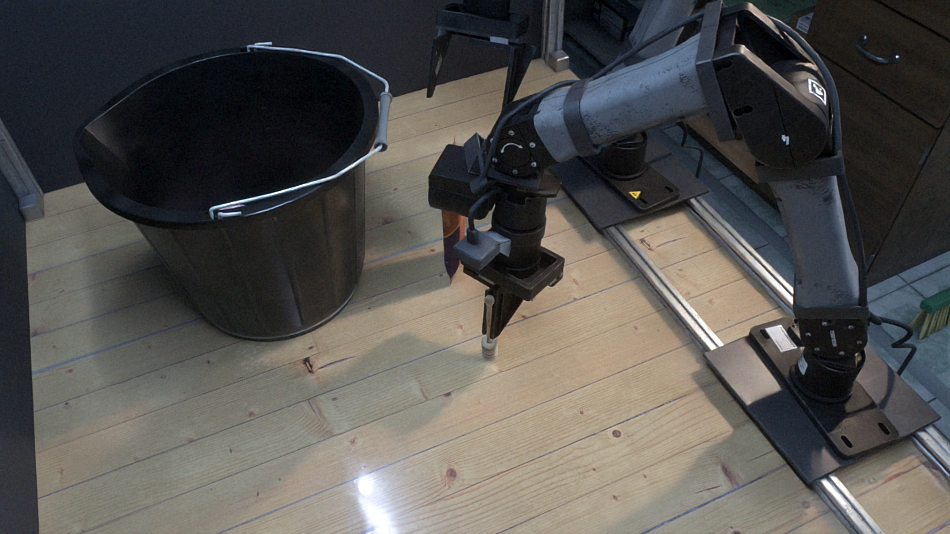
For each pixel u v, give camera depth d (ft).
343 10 3.890
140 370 3.084
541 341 3.122
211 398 2.979
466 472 2.723
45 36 3.380
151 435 2.870
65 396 3.007
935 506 2.573
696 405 2.885
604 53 9.258
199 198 3.348
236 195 3.478
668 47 3.134
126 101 2.915
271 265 2.724
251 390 2.999
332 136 3.243
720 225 3.482
